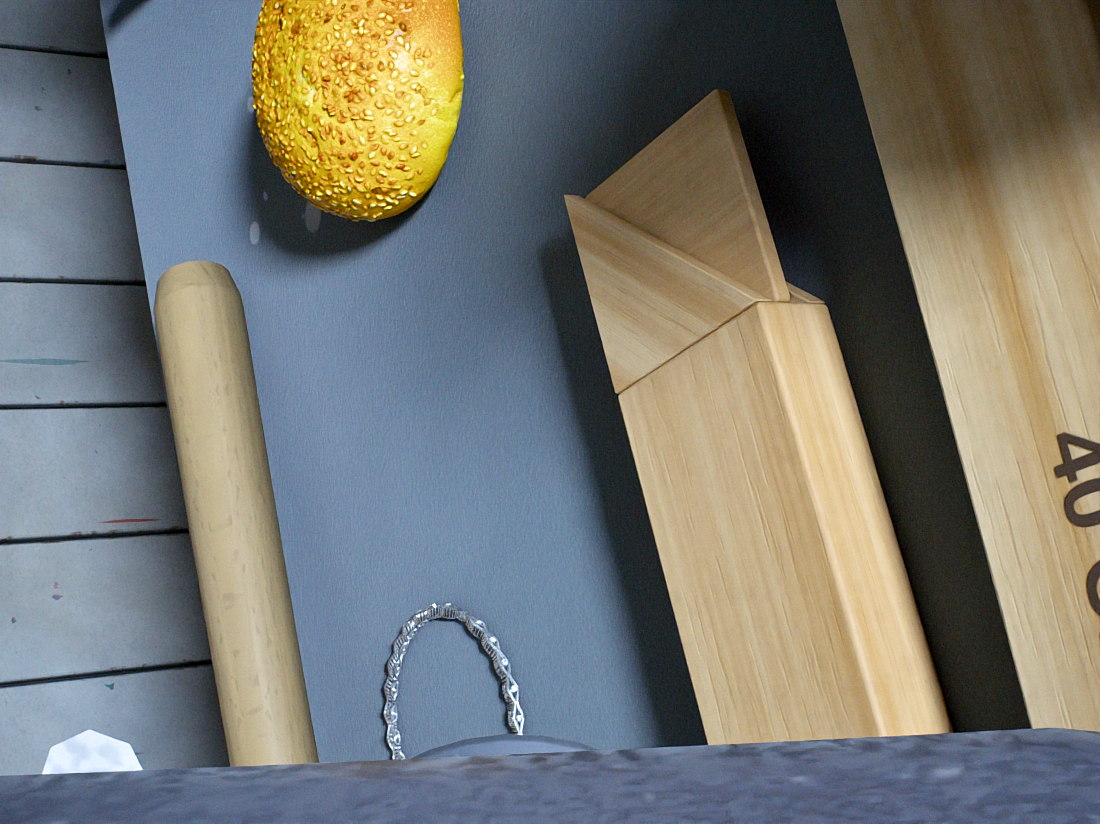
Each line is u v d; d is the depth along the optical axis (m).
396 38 0.384
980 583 0.283
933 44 0.263
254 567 0.453
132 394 1.497
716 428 0.308
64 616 1.392
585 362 0.368
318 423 0.467
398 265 0.430
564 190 0.372
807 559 0.290
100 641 1.403
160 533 1.481
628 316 0.327
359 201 0.405
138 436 1.487
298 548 0.479
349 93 0.387
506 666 0.394
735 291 0.302
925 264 0.266
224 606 0.449
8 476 1.404
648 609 0.354
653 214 0.327
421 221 0.420
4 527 1.388
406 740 0.435
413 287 0.424
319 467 0.468
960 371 0.262
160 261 0.551
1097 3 0.243
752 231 0.305
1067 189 0.244
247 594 0.450
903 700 0.283
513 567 0.393
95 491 1.446
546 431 0.381
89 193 1.540
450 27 0.390
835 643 0.285
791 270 0.316
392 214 0.414
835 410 0.299
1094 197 0.240
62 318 1.482
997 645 0.280
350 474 0.454
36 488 1.415
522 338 0.387
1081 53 0.241
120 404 1.492
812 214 0.311
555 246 0.376
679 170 0.321
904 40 0.268
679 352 0.316
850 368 0.305
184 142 0.533
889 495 0.298
